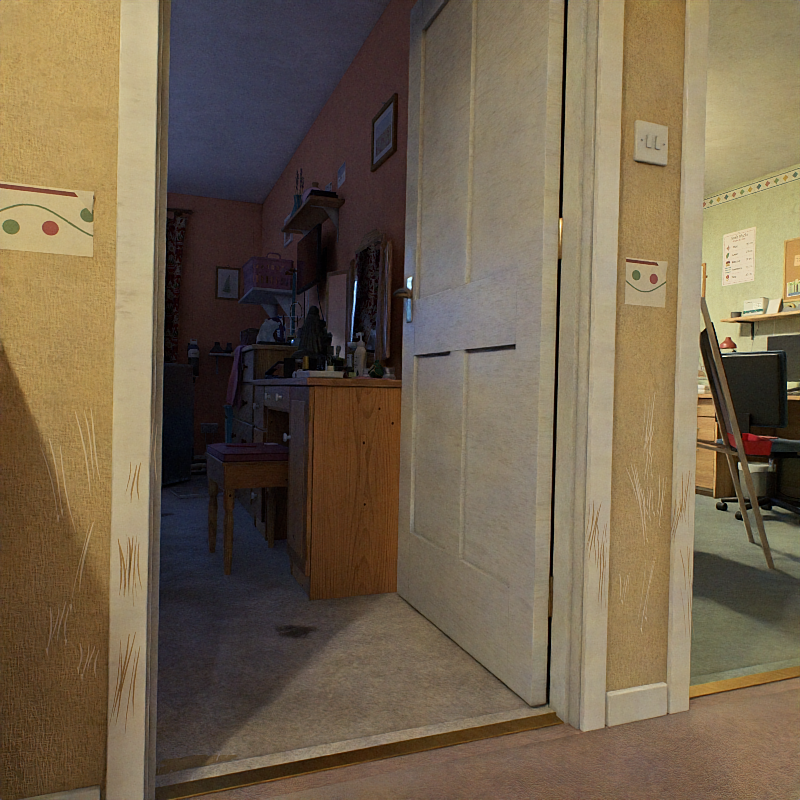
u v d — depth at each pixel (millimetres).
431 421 1995
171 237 5664
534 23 1468
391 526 2230
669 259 1417
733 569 2645
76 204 990
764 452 2647
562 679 1379
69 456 994
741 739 1327
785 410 3541
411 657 1696
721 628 1964
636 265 1384
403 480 2166
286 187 4954
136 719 1023
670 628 1426
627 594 1392
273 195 5481
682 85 1421
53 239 980
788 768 1227
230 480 2381
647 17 1382
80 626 1004
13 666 971
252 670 1596
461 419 1775
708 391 4628
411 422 2110
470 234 1769
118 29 1007
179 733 1299
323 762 1201
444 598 1854
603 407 1342
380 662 1660
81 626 1004
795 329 4661
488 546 1649
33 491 977
